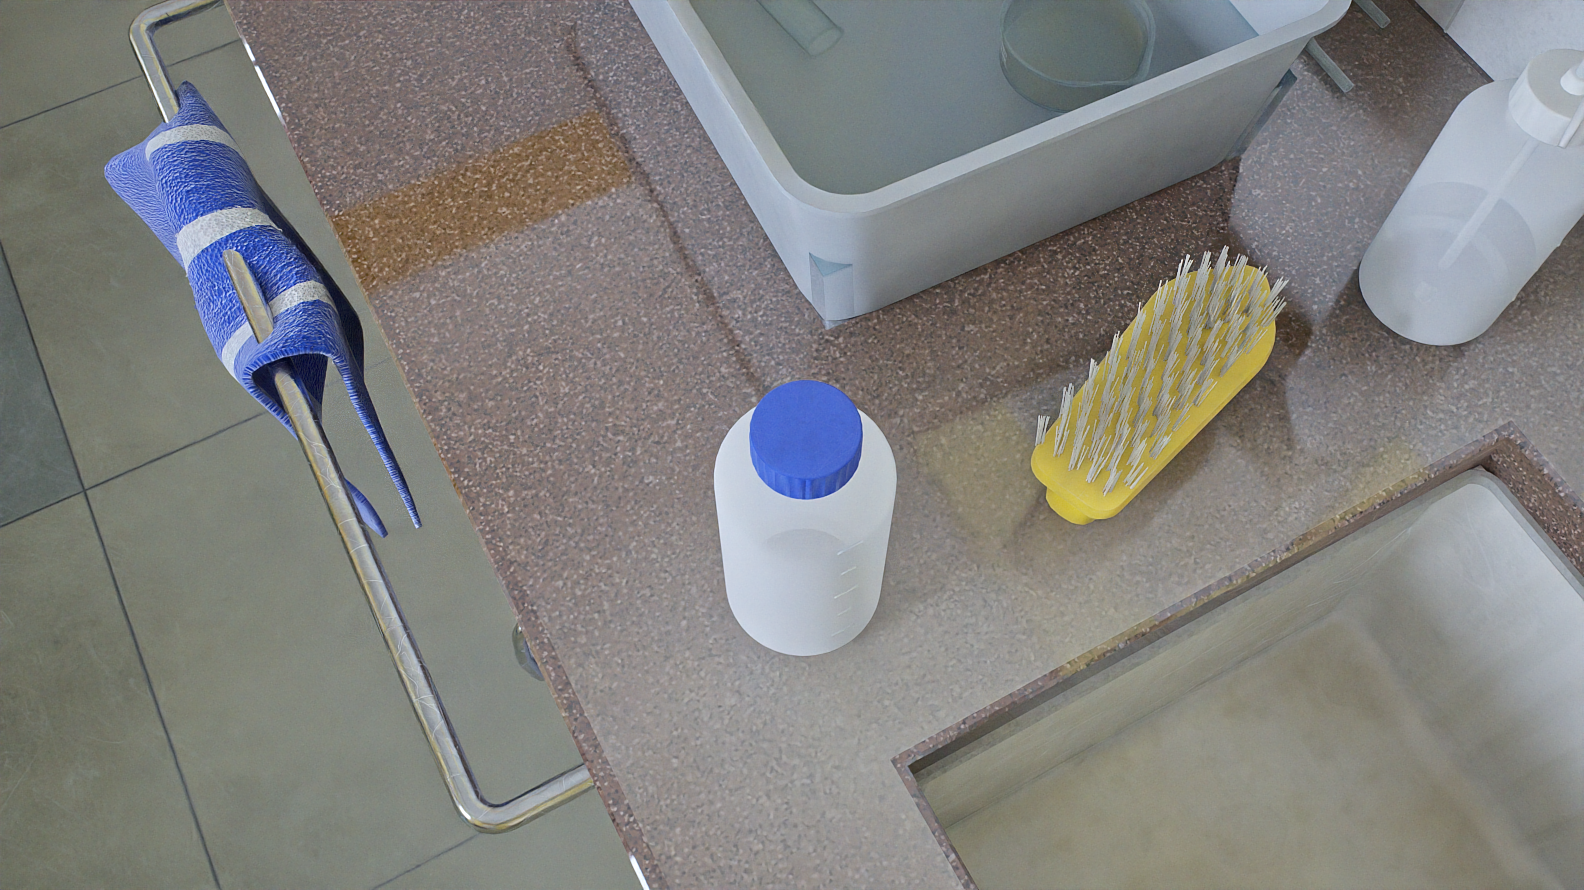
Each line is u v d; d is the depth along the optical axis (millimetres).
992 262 768
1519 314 754
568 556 688
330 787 1513
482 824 641
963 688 658
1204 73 661
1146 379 656
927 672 661
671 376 734
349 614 1603
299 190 1878
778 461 529
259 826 1493
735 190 790
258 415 1721
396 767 1523
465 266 766
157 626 1596
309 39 840
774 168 634
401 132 808
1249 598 711
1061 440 650
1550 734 796
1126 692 782
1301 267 767
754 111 650
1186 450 716
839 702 654
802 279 732
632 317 751
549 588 680
